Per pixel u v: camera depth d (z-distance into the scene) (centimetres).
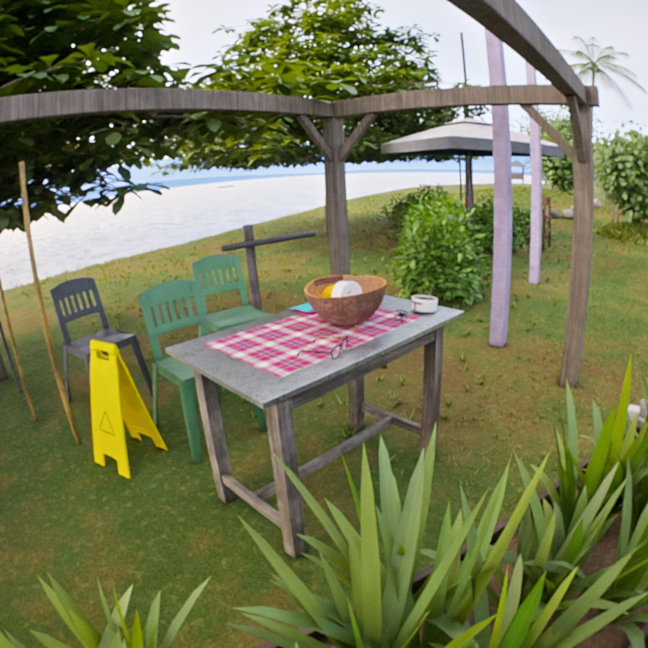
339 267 364.0
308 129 315.4
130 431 235.3
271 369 143.7
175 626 58.3
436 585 56.6
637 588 66.2
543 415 237.4
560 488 90.7
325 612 63.7
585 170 224.9
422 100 280.1
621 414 86.2
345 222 358.2
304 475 184.7
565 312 409.9
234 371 143.4
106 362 199.2
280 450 138.2
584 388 261.4
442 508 175.6
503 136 291.4
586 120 214.8
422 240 434.5
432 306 189.2
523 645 55.5
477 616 60.5
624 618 65.3
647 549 55.0
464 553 96.6
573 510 89.1
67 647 54.2
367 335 169.0
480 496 179.9
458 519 73.7
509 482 186.1
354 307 166.2
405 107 289.7
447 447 218.9
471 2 88.8
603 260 654.0
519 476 189.1
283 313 200.5
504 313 329.5
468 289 454.2
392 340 163.0
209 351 160.9
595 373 279.6
